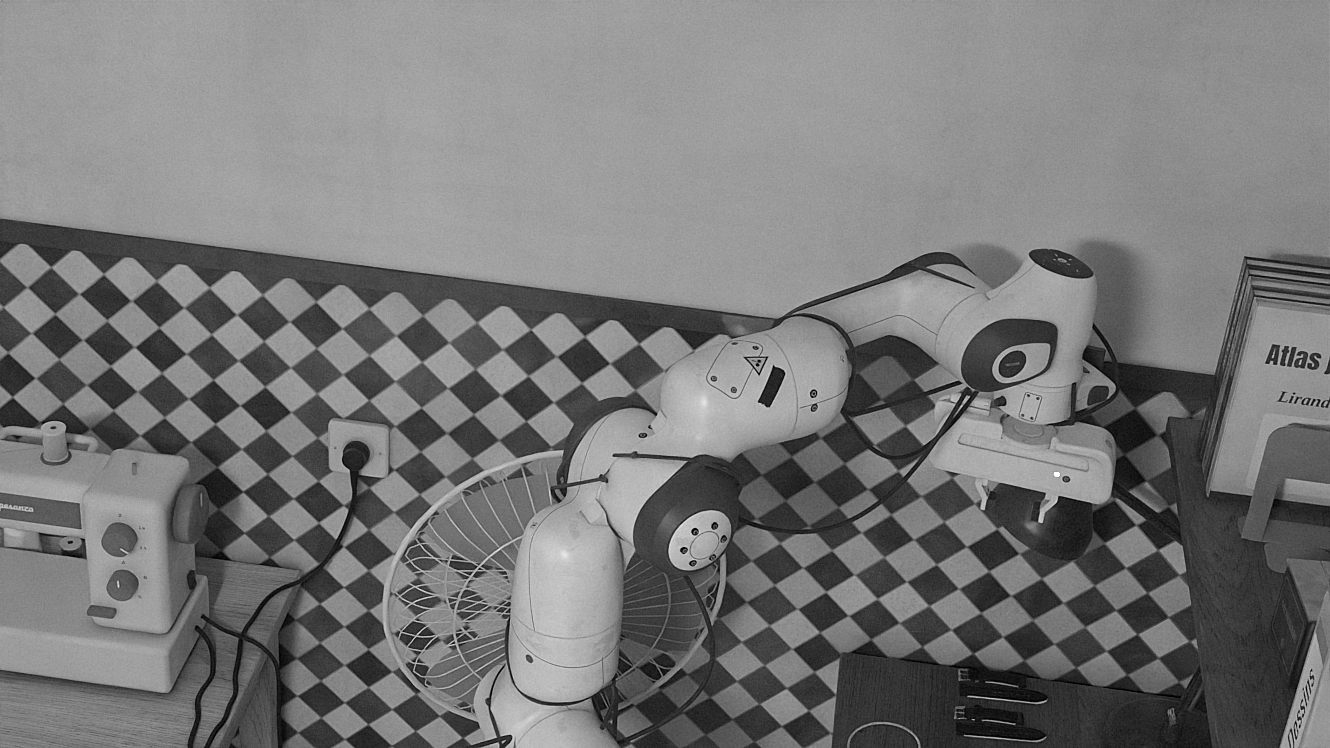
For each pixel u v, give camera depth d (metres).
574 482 2.027
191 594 2.732
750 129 2.521
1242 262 2.537
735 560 2.850
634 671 2.969
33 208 2.692
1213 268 2.546
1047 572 2.801
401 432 2.805
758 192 2.563
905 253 2.583
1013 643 2.868
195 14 2.527
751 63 2.478
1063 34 2.416
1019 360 2.131
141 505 2.549
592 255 2.634
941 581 2.828
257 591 2.874
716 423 1.975
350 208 2.639
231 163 2.626
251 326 2.746
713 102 2.509
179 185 2.650
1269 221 2.506
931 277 2.186
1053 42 2.422
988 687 2.822
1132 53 2.418
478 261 2.657
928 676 2.838
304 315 2.728
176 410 2.828
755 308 2.646
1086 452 2.239
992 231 2.554
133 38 2.553
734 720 2.993
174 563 2.626
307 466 2.851
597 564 1.989
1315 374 2.266
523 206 2.610
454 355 2.733
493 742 2.132
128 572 2.593
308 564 2.937
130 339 2.778
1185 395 2.640
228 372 2.787
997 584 2.820
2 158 2.660
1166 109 2.448
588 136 2.551
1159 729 2.741
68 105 2.610
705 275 2.630
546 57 2.504
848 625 2.884
